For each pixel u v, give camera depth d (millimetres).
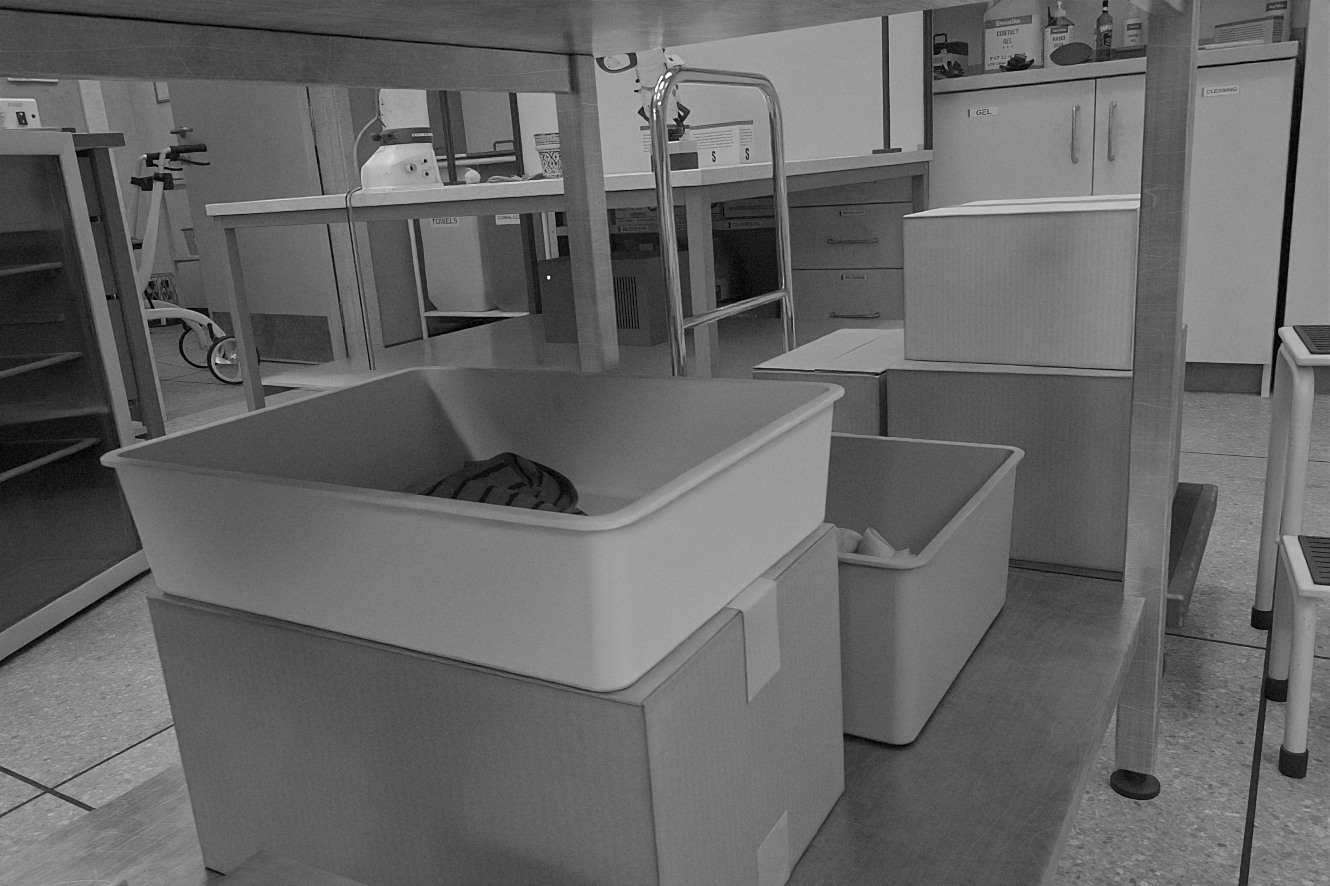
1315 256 2688
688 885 582
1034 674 964
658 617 545
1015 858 719
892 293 3260
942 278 1412
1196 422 2622
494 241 4246
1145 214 1010
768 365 1575
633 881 558
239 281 2793
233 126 4401
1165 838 1094
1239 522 1944
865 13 1125
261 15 855
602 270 1378
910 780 817
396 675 610
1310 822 1102
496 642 554
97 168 2644
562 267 3045
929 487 1135
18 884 772
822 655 743
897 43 2920
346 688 637
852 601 840
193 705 725
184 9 802
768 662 655
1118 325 1297
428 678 597
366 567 588
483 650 561
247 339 2828
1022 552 1404
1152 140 991
